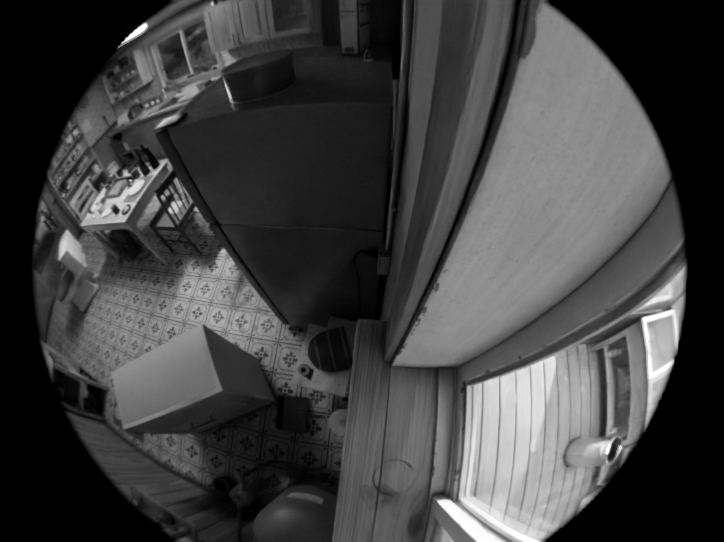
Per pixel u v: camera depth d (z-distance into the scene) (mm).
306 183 684
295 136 553
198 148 575
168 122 501
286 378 1693
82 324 1806
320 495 898
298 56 742
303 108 486
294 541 564
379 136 539
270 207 779
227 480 1193
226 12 1551
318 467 1374
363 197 714
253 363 1608
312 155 601
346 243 912
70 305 1920
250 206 780
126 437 1286
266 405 1589
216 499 1075
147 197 1788
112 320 1865
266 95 511
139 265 2203
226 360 1182
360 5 540
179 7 1151
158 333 1830
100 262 2254
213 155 599
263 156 607
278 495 951
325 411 1579
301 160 616
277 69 472
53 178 1571
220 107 520
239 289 2049
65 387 909
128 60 1785
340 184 679
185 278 2110
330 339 1308
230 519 868
